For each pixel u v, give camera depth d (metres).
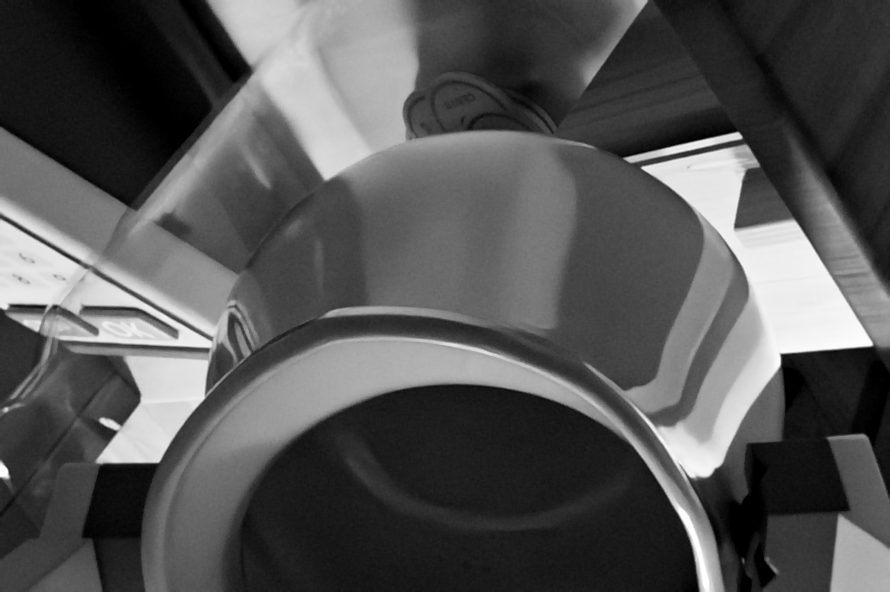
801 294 0.405
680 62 0.324
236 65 0.450
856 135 0.186
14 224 0.419
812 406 2.005
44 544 0.202
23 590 0.194
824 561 0.206
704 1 0.173
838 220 0.186
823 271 0.396
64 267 0.439
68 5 0.435
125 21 0.438
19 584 0.194
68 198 0.427
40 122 0.429
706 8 0.173
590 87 0.341
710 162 0.328
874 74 0.190
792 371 1.973
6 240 0.431
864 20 0.190
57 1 0.432
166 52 0.439
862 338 0.405
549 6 0.379
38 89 0.429
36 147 0.429
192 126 0.457
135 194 0.452
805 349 0.419
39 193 0.420
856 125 0.187
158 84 0.451
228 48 0.446
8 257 0.446
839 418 1.996
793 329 0.415
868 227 0.187
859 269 0.189
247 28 0.436
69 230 0.427
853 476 0.208
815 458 0.211
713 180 0.392
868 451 0.212
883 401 1.862
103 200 0.435
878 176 0.189
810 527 0.204
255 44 0.439
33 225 0.421
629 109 0.322
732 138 0.362
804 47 0.181
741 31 0.175
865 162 0.187
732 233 0.402
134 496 0.210
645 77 0.329
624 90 0.330
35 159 0.420
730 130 0.304
